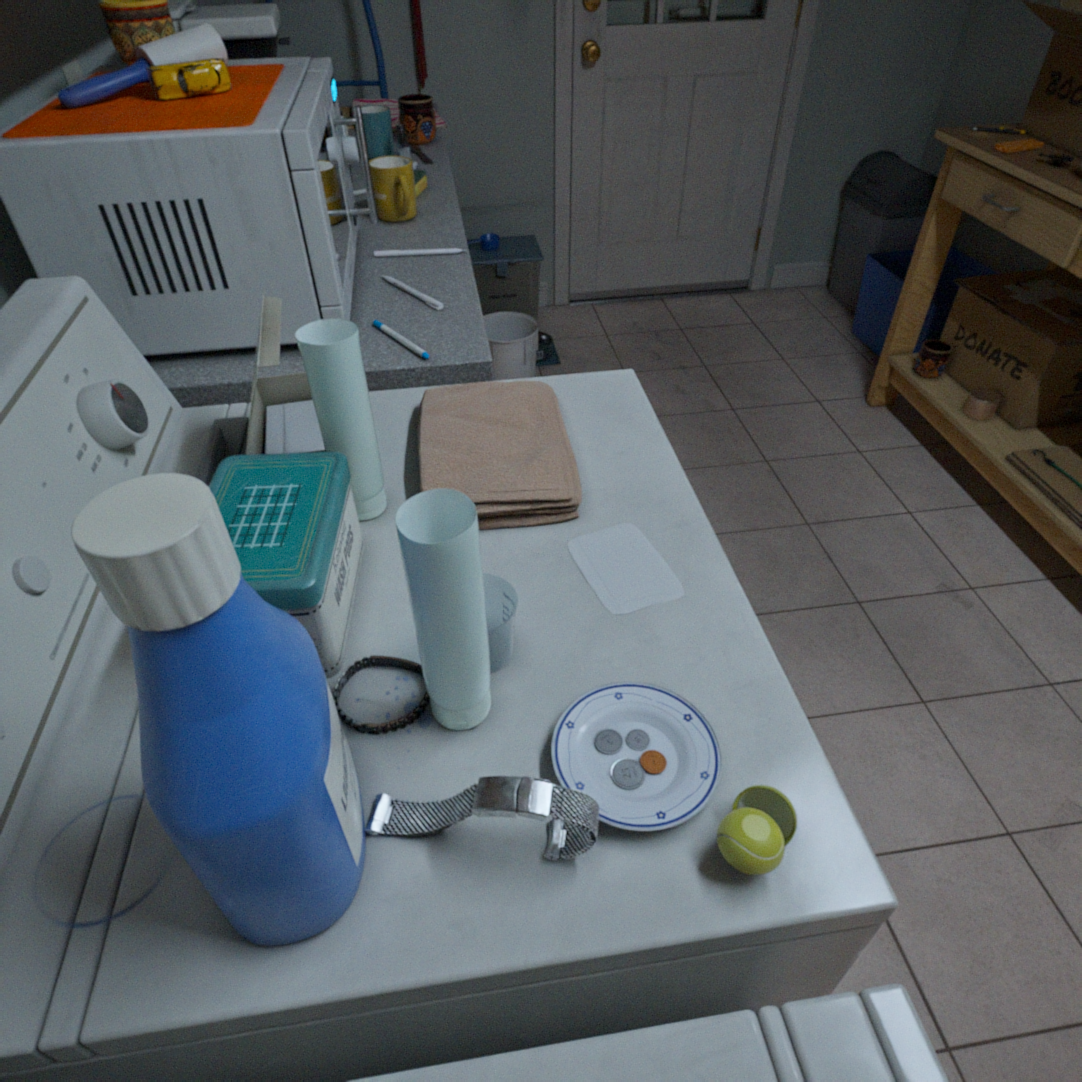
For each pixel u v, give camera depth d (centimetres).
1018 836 143.5
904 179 276.7
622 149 287.5
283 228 91.5
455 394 86.9
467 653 50.1
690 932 45.2
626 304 323.1
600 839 49.6
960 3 271.1
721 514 216.6
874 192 287.3
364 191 153.0
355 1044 48.4
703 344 294.8
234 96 96.6
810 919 45.8
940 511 216.2
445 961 44.2
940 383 231.2
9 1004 42.8
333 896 43.9
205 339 99.2
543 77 267.1
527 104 272.0
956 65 281.2
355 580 67.1
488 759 54.3
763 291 331.1
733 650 61.5
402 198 138.0
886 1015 41.8
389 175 134.7
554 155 284.2
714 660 60.8
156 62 95.0
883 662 175.4
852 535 209.0
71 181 84.8
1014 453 199.0
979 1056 117.0
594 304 323.6
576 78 269.0
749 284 331.7
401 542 44.3
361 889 47.4
